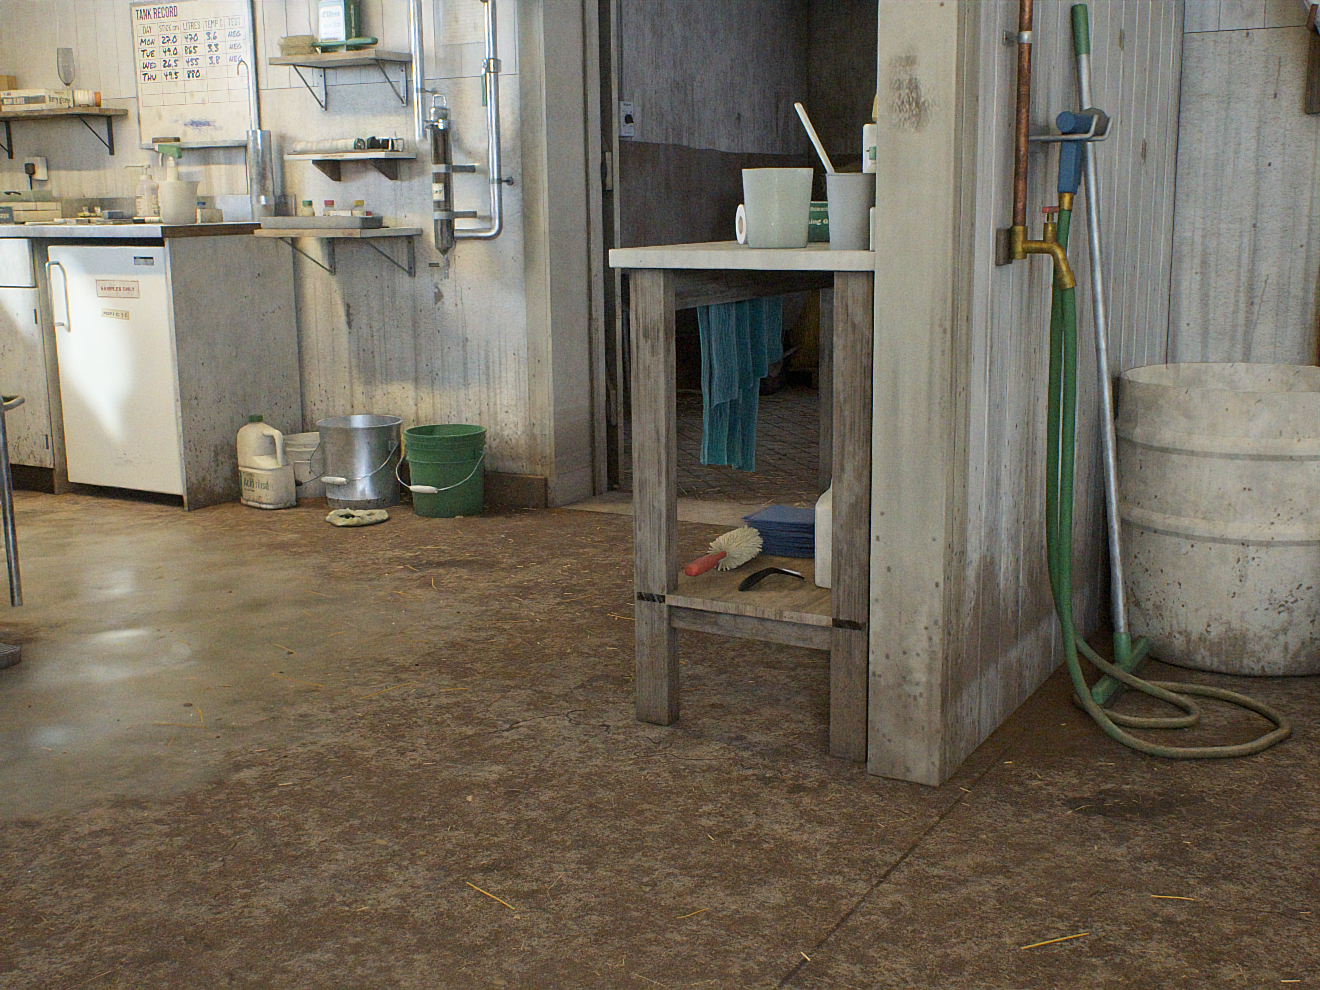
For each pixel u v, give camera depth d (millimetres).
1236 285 3724
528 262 4740
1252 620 3045
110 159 5588
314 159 4928
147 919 2114
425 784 2587
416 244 4956
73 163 5688
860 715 2646
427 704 2994
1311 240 3623
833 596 2632
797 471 5437
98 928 2090
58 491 5185
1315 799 2473
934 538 2467
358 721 2902
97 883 2228
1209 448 3013
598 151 4887
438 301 4952
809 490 5084
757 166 7963
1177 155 3740
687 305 2850
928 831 2370
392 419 5024
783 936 2042
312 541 4431
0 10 5746
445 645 3386
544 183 4662
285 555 4261
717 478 5324
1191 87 3697
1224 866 2234
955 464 2470
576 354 4876
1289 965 1948
